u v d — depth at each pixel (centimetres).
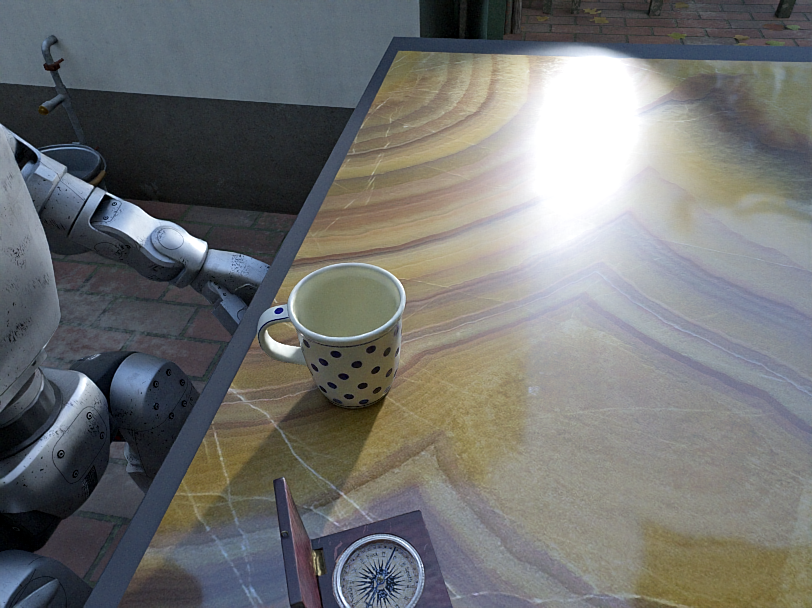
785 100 86.2
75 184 63.5
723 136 79.5
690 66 95.8
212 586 39.1
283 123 193.8
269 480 44.5
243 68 184.5
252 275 69.8
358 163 77.4
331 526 41.8
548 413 48.2
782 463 44.5
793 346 52.7
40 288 50.8
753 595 38.0
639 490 43.2
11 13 188.1
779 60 96.5
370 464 45.2
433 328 55.4
